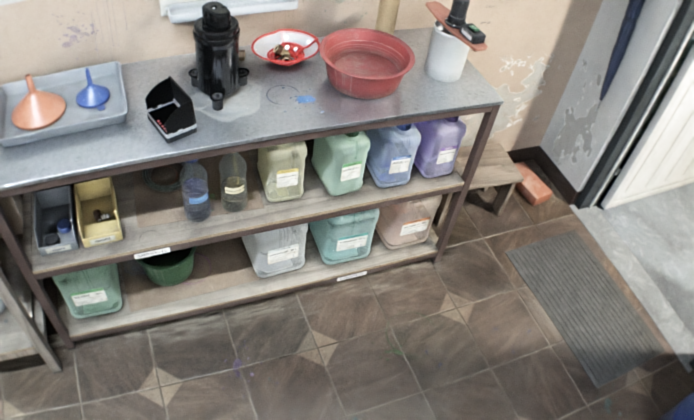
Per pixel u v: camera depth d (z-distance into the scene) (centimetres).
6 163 131.3
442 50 165.7
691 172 283.7
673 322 227.3
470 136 255.0
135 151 139.0
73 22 147.8
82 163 134.3
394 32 191.2
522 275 236.1
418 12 191.4
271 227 178.5
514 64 228.7
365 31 170.9
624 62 214.8
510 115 253.7
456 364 205.1
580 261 244.6
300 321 210.5
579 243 251.9
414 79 173.0
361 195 188.3
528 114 258.2
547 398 198.6
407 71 157.7
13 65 149.4
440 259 235.0
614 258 248.8
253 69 167.4
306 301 216.6
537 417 193.0
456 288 228.4
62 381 180.9
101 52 158.9
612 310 228.3
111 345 193.4
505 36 214.5
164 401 182.6
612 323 223.7
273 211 179.4
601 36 223.2
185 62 166.7
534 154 285.7
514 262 240.4
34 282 156.6
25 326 157.1
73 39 151.8
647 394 202.4
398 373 200.4
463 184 199.0
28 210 167.7
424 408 192.0
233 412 183.3
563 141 263.0
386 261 221.9
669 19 187.8
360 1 179.8
